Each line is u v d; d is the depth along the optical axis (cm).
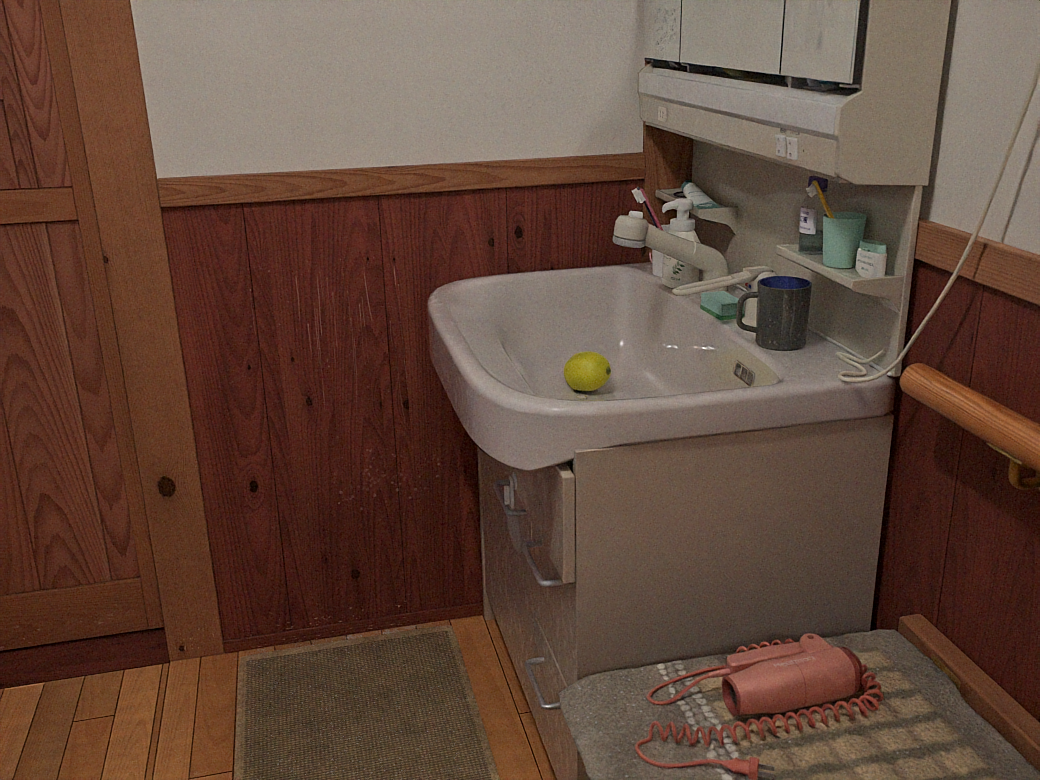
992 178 123.2
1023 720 123.7
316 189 188.6
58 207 192.0
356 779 180.5
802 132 137.5
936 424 137.4
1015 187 119.6
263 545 211.1
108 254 184.8
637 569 143.5
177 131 181.7
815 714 128.1
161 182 182.2
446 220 197.1
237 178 184.9
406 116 189.7
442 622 226.2
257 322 195.4
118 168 180.4
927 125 130.3
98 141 178.2
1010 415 114.0
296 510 210.2
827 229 144.0
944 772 118.4
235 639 216.7
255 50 180.1
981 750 121.7
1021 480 115.0
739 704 125.4
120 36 173.6
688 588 146.6
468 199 196.7
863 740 123.6
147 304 189.3
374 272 197.3
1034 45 114.6
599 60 194.4
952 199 130.8
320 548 214.3
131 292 187.9
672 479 139.9
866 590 154.2
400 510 215.6
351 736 191.0
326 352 200.5
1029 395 119.6
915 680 134.0
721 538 145.0
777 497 144.9
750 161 178.4
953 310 131.5
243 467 204.5
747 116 151.9
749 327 155.8
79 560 216.9
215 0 176.1
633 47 195.0
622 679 134.9
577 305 203.3
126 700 203.5
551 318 202.2
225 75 180.4
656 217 192.6
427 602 224.6
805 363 148.4
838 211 151.9
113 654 218.0
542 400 136.8
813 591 152.0
